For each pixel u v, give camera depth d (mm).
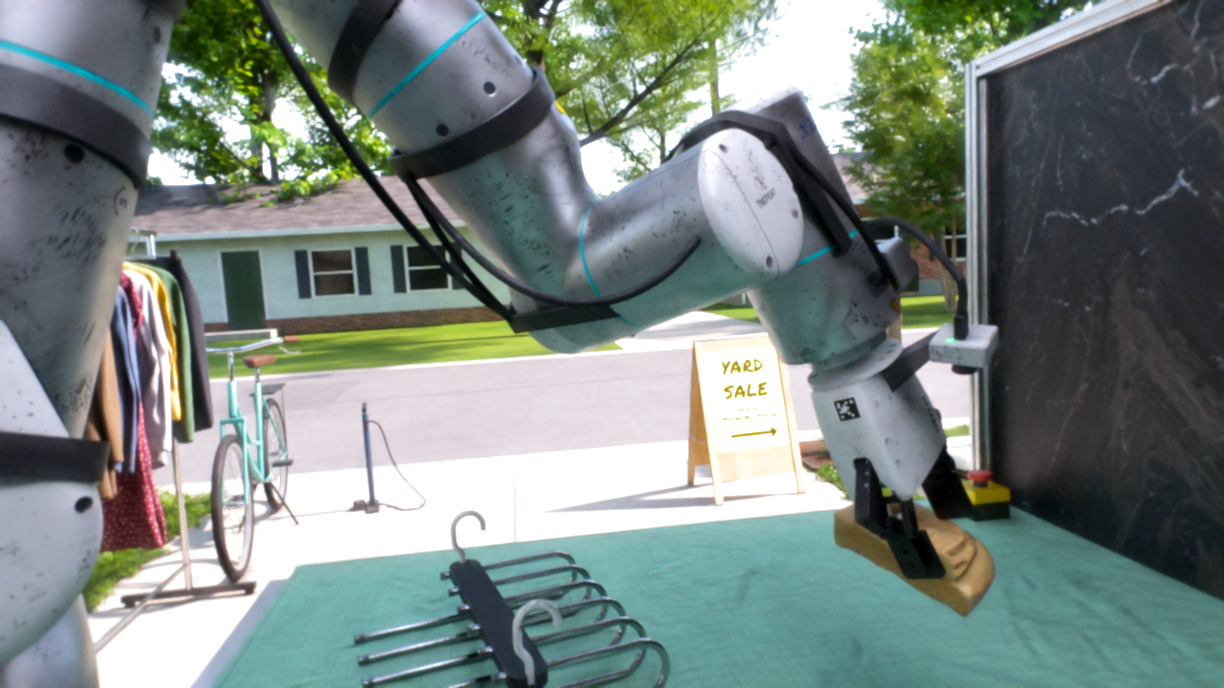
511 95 496
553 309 558
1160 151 1090
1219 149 1004
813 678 906
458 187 512
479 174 502
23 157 330
